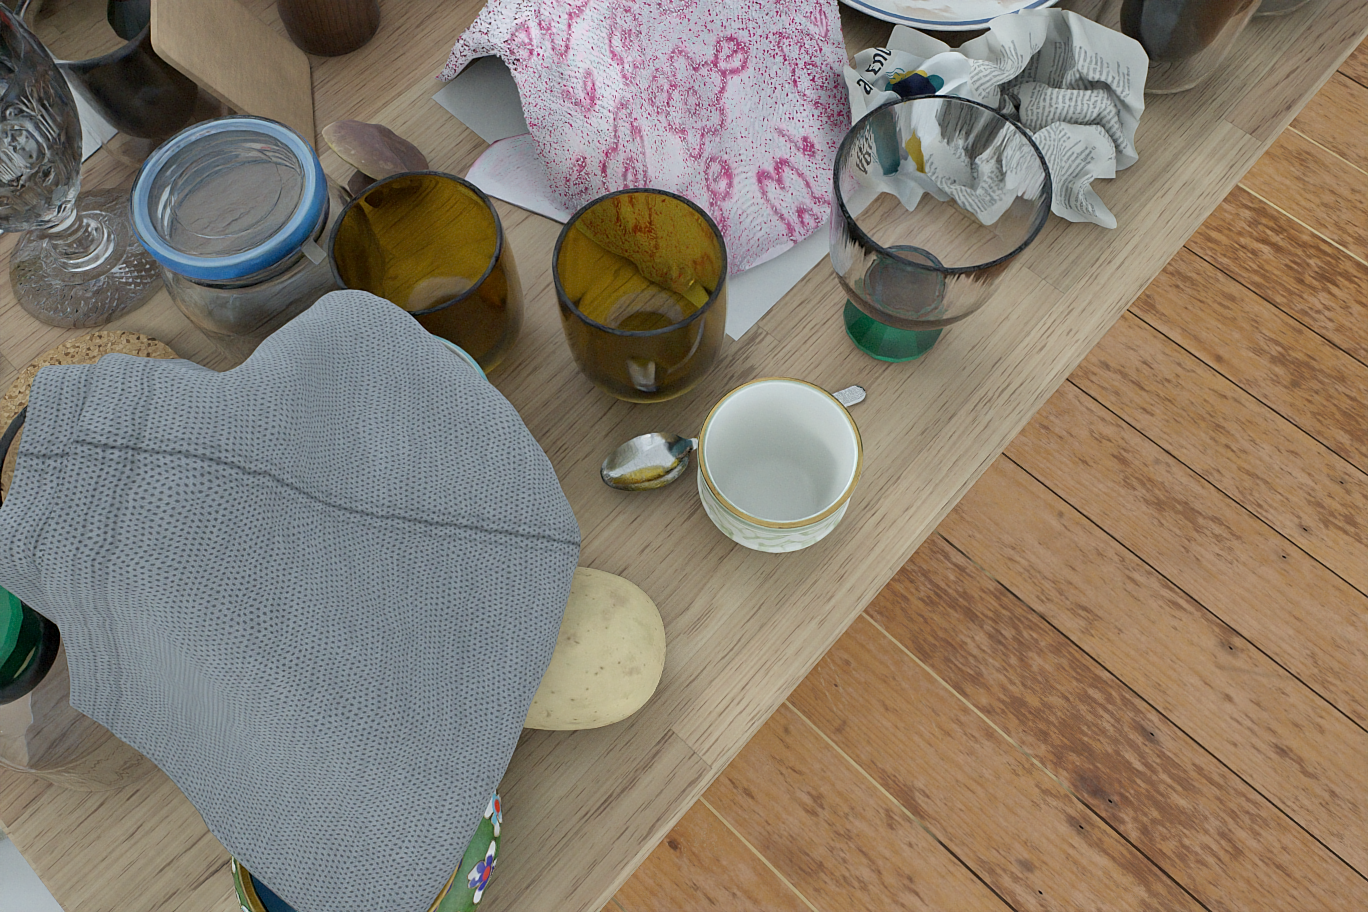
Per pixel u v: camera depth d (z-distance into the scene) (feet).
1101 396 4.362
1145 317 4.513
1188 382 4.385
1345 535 4.107
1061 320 1.696
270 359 1.155
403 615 1.186
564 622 1.303
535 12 1.622
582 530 1.559
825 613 1.504
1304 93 1.880
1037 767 3.766
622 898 3.604
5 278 1.748
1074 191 1.747
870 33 1.948
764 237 1.717
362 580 1.164
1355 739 3.794
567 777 1.416
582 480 1.591
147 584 1.006
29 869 2.275
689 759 1.424
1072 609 3.999
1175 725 3.823
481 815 1.177
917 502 1.571
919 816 3.703
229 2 1.759
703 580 1.526
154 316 1.716
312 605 1.100
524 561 1.256
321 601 1.110
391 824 1.153
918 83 1.802
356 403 1.246
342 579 1.143
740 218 1.696
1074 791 3.732
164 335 1.701
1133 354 4.441
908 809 3.713
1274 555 4.078
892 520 1.560
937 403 1.638
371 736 1.119
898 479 1.587
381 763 1.130
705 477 1.353
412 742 1.144
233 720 1.117
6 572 1.013
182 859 1.379
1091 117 1.756
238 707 1.092
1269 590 4.022
